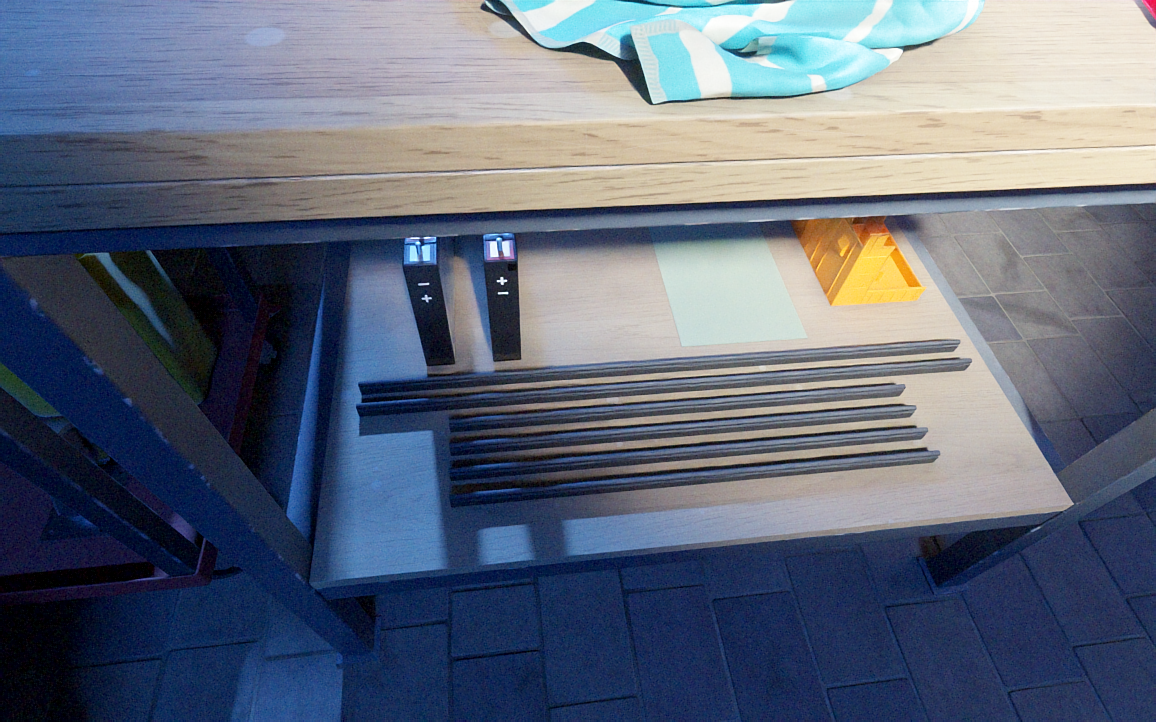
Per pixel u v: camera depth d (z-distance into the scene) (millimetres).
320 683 814
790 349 793
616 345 785
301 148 195
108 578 753
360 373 742
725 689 831
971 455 713
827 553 950
